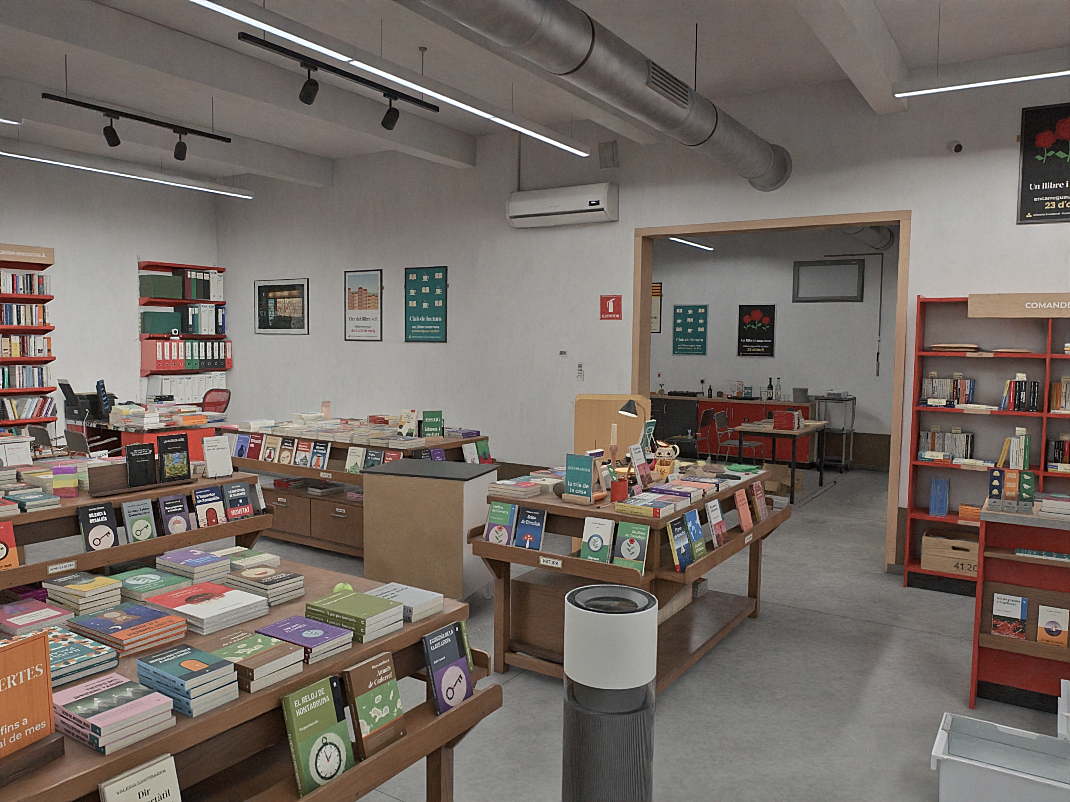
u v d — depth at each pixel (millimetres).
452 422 7782
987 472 5300
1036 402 4887
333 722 1781
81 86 6022
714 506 3851
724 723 3415
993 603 3586
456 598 4581
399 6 3840
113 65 4714
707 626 4229
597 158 6772
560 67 3424
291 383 9017
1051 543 3478
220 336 9493
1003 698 3626
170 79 4971
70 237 8170
